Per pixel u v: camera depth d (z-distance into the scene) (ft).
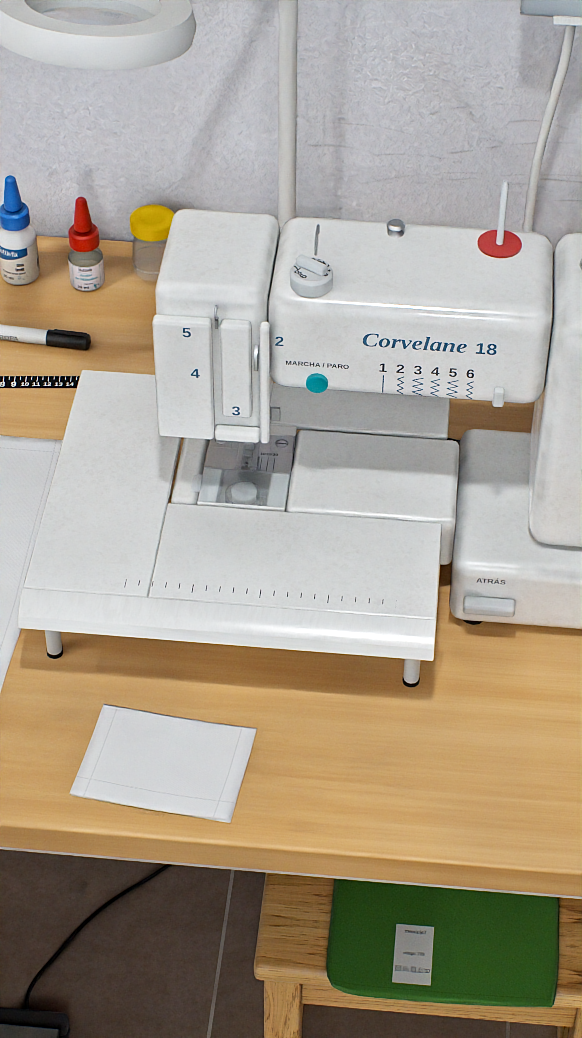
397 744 4.748
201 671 4.910
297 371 4.587
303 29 5.619
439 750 4.736
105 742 4.735
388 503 4.934
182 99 5.824
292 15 5.400
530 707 4.834
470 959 5.431
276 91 5.773
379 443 5.094
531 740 4.760
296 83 5.575
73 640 4.981
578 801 4.628
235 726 4.780
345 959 5.439
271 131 5.873
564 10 5.203
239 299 4.475
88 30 4.217
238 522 4.882
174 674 4.902
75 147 5.982
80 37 4.189
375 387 4.599
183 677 4.896
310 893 5.611
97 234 5.886
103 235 6.207
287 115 5.625
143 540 4.834
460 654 4.958
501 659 4.947
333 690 4.869
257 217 4.668
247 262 4.541
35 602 4.693
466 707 4.833
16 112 5.913
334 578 4.747
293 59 5.501
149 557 4.793
